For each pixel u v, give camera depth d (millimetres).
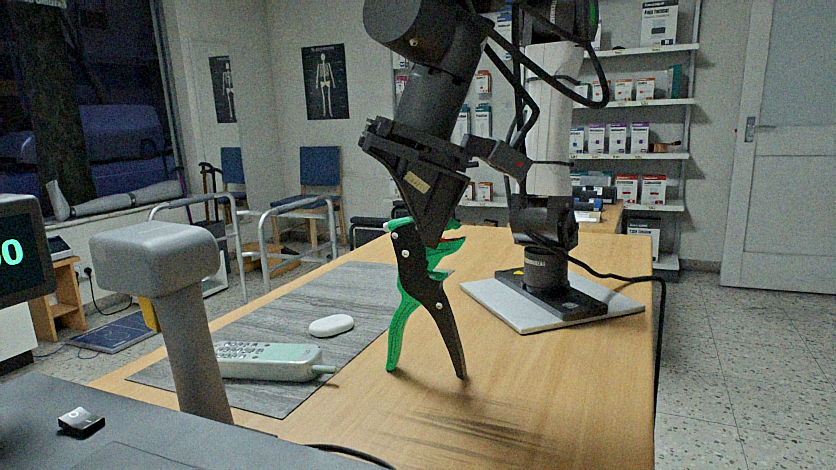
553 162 659
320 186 4826
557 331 640
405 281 523
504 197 4048
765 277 3231
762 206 3155
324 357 593
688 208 3599
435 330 657
